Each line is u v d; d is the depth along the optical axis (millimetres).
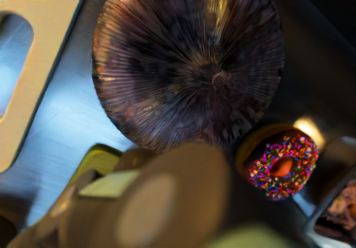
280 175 310
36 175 261
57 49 207
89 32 221
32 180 262
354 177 339
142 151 103
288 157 301
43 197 273
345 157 313
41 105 235
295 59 284
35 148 250
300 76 295
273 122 312
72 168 268
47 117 241
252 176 280
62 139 253
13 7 188
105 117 255
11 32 206
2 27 204
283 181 302
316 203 318
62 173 268
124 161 100
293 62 285
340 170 311
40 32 199
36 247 60
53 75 227
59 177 269
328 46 288
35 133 244
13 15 202
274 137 273
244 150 291
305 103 313
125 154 105
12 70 218
